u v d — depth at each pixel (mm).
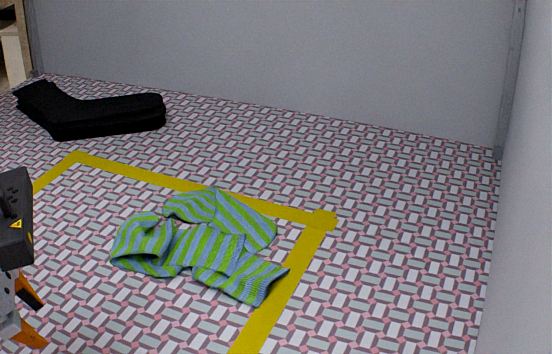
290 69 1002
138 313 594
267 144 932
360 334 563
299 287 631
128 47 1134
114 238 714
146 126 978
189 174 853
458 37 837
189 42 1064
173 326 578
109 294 620
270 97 1051
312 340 558
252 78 1046
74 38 1187
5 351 526
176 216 757
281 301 611
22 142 963
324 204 776
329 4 905
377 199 784
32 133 994
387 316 584
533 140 453
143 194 806
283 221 744
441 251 677
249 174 850
